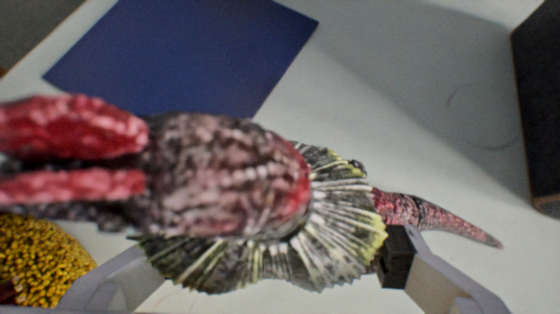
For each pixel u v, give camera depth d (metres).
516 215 0.197
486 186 0.204
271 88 0.227
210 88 0.228
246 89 0.227
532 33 0.218
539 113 0.202
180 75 0.232
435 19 0.252
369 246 0.098
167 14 0.253
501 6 0.256
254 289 0.184
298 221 0.075
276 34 0.244
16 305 0.117
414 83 0.231
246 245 0.083
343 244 0.090
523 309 0.178
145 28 0.248
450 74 0.234
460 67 0.236
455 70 0.235
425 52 0.241
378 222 0.104
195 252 0.086
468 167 0.208
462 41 0.244
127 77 0.233
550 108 0.194
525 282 0.183
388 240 0.105
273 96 0.229
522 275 0.185
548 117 0.194
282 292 0.183
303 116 0.223
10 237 0.138
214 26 0.248
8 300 0.117
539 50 0.210
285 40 0.242
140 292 0.099
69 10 0.910
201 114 0.051
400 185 0.205
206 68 0.234
